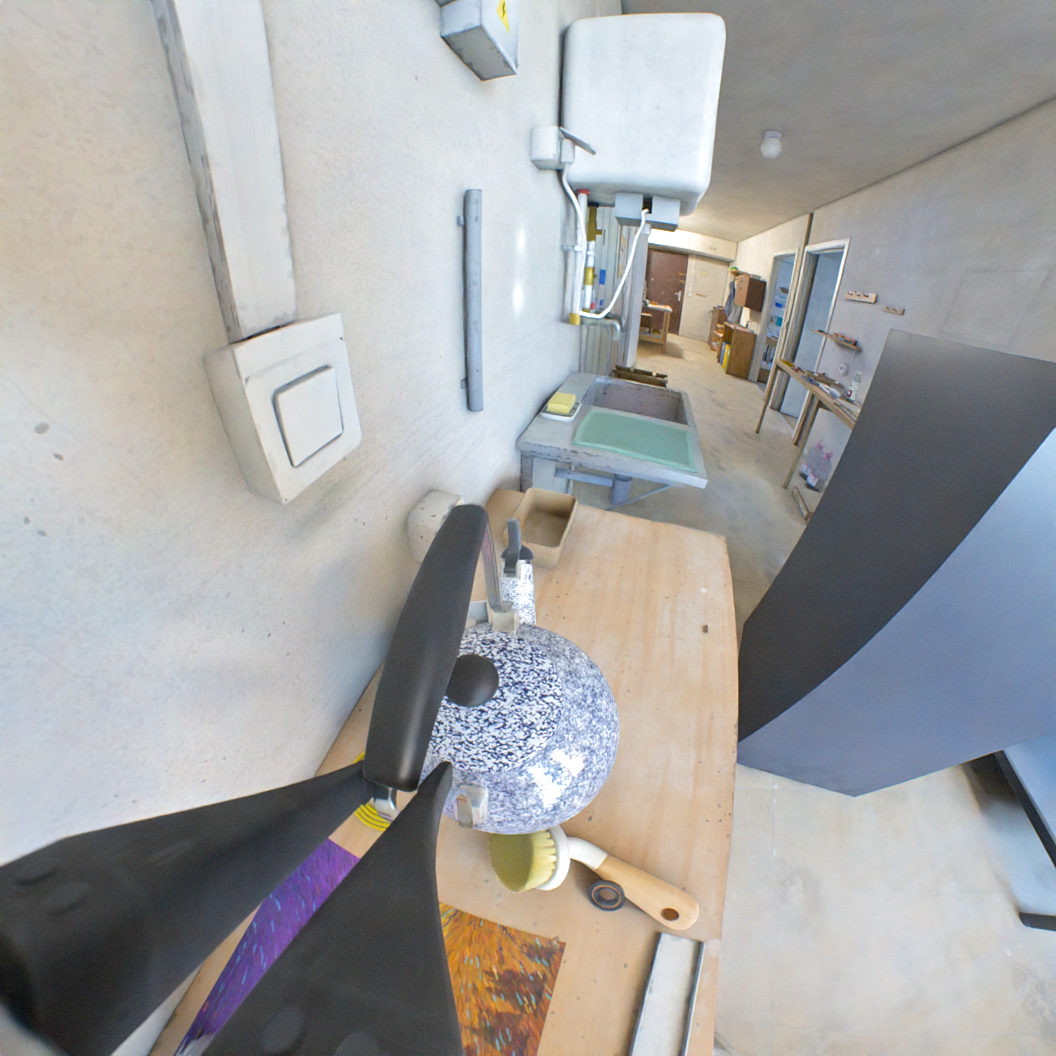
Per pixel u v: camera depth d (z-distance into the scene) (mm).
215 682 163
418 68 154
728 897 540
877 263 1404
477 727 161
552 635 241
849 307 1835
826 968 340
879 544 478
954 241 791
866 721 489
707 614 459
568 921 177
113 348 81
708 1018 104
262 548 205
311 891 170
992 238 608
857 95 655
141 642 113
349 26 94
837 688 498
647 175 469
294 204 138
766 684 786
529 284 581
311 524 253
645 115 383
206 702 154
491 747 155
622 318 912
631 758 309
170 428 121
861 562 531
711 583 504
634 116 390
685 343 6568
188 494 140
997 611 253
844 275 1835
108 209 58
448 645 115
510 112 300
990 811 480
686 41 270
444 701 173
